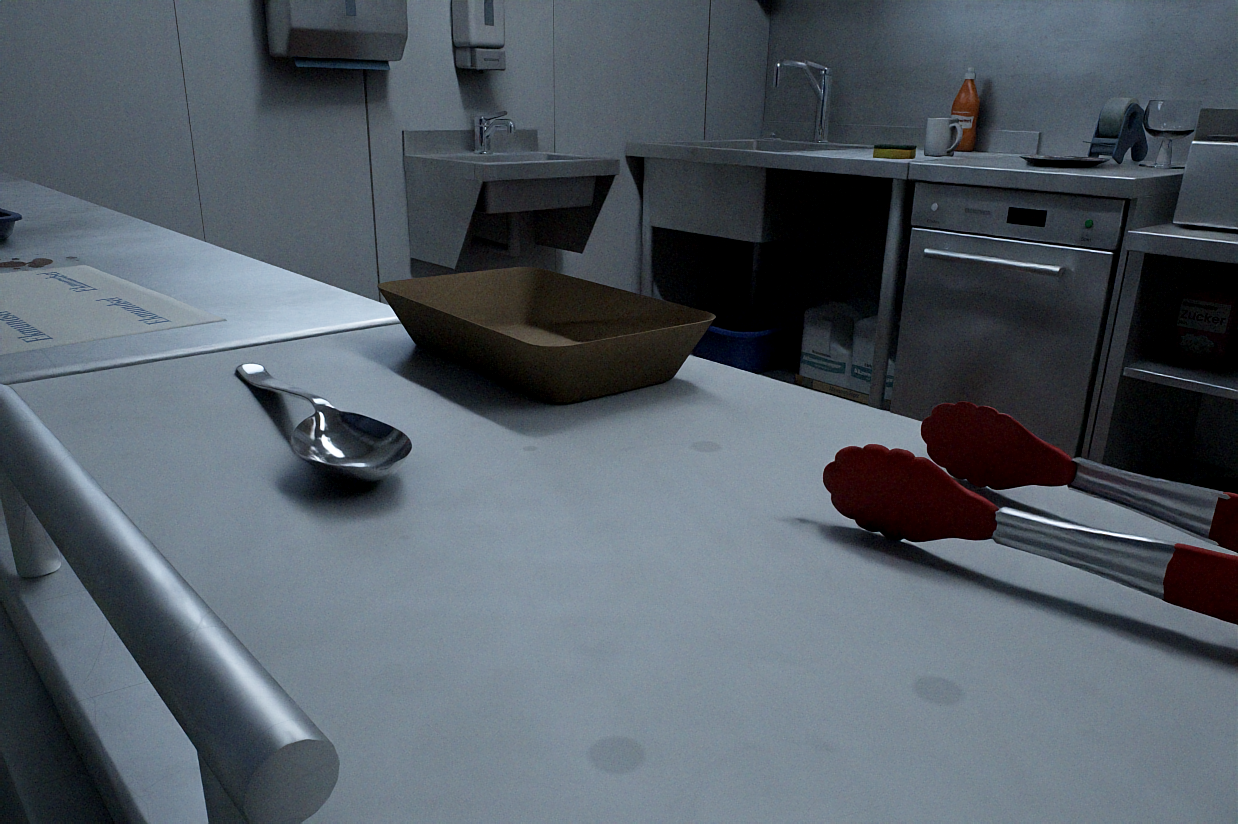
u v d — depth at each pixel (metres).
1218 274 2.195
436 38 2.348
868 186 2.984
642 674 0.222
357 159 2.291
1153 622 0.248
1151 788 0.188
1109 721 0.208
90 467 0.336
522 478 0.334
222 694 0.115
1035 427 2.080
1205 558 0.236
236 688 0.115
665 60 2.869
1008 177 1.988
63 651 0.199
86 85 1.873
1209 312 1.899
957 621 0.247
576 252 2.579
